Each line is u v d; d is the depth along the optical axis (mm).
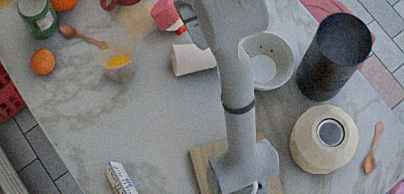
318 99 1055
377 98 1080
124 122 1042
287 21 1126
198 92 1068
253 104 747
